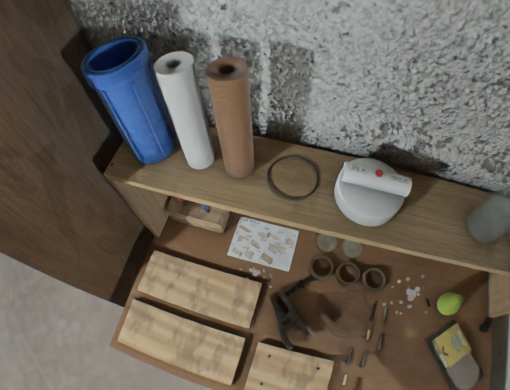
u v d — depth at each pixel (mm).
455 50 374
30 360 1473
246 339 801
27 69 436
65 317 1625
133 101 486
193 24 485
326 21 414
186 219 956
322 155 643
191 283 871
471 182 594
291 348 753
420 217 559
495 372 774
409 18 363
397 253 907
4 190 451
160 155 631
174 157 656
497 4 290
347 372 738
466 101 440
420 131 542
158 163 650
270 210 581
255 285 863
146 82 485
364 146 620
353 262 901
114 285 899
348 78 495
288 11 417
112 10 486
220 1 431
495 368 782
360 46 434
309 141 662
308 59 487
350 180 534
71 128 591
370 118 556
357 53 446
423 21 358
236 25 466
